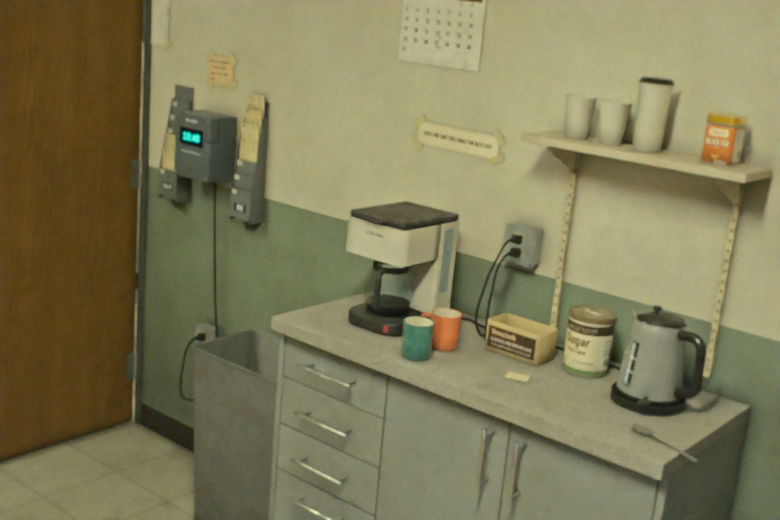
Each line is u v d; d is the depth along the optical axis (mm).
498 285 2986
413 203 2974
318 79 3327
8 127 3522
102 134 3821
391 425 2706
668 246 2629
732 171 2315
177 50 3756
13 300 3693
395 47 3106
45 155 3657
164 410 4119
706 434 2342
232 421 3296
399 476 2713
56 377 3913
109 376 4109
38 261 3735
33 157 3622
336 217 3362
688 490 2327
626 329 2739
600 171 2723
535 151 2842
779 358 2485
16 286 3689
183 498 3675
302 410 2918
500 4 2848
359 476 2809
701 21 2491
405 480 2701
